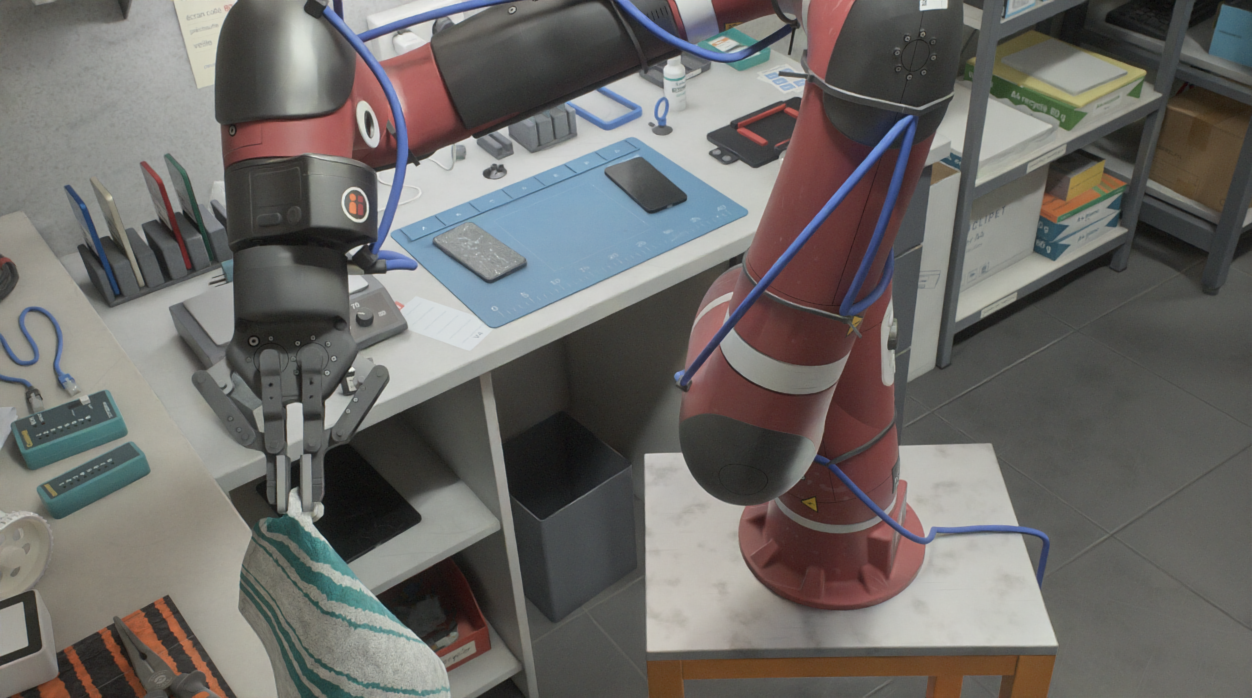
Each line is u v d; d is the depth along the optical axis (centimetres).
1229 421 271.8
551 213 198.5
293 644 91.3
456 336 176.0
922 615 139.6
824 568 141.5
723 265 198.9
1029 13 243.7
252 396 157.6
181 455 145.2
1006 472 263.4
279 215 85.1
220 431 163.3
